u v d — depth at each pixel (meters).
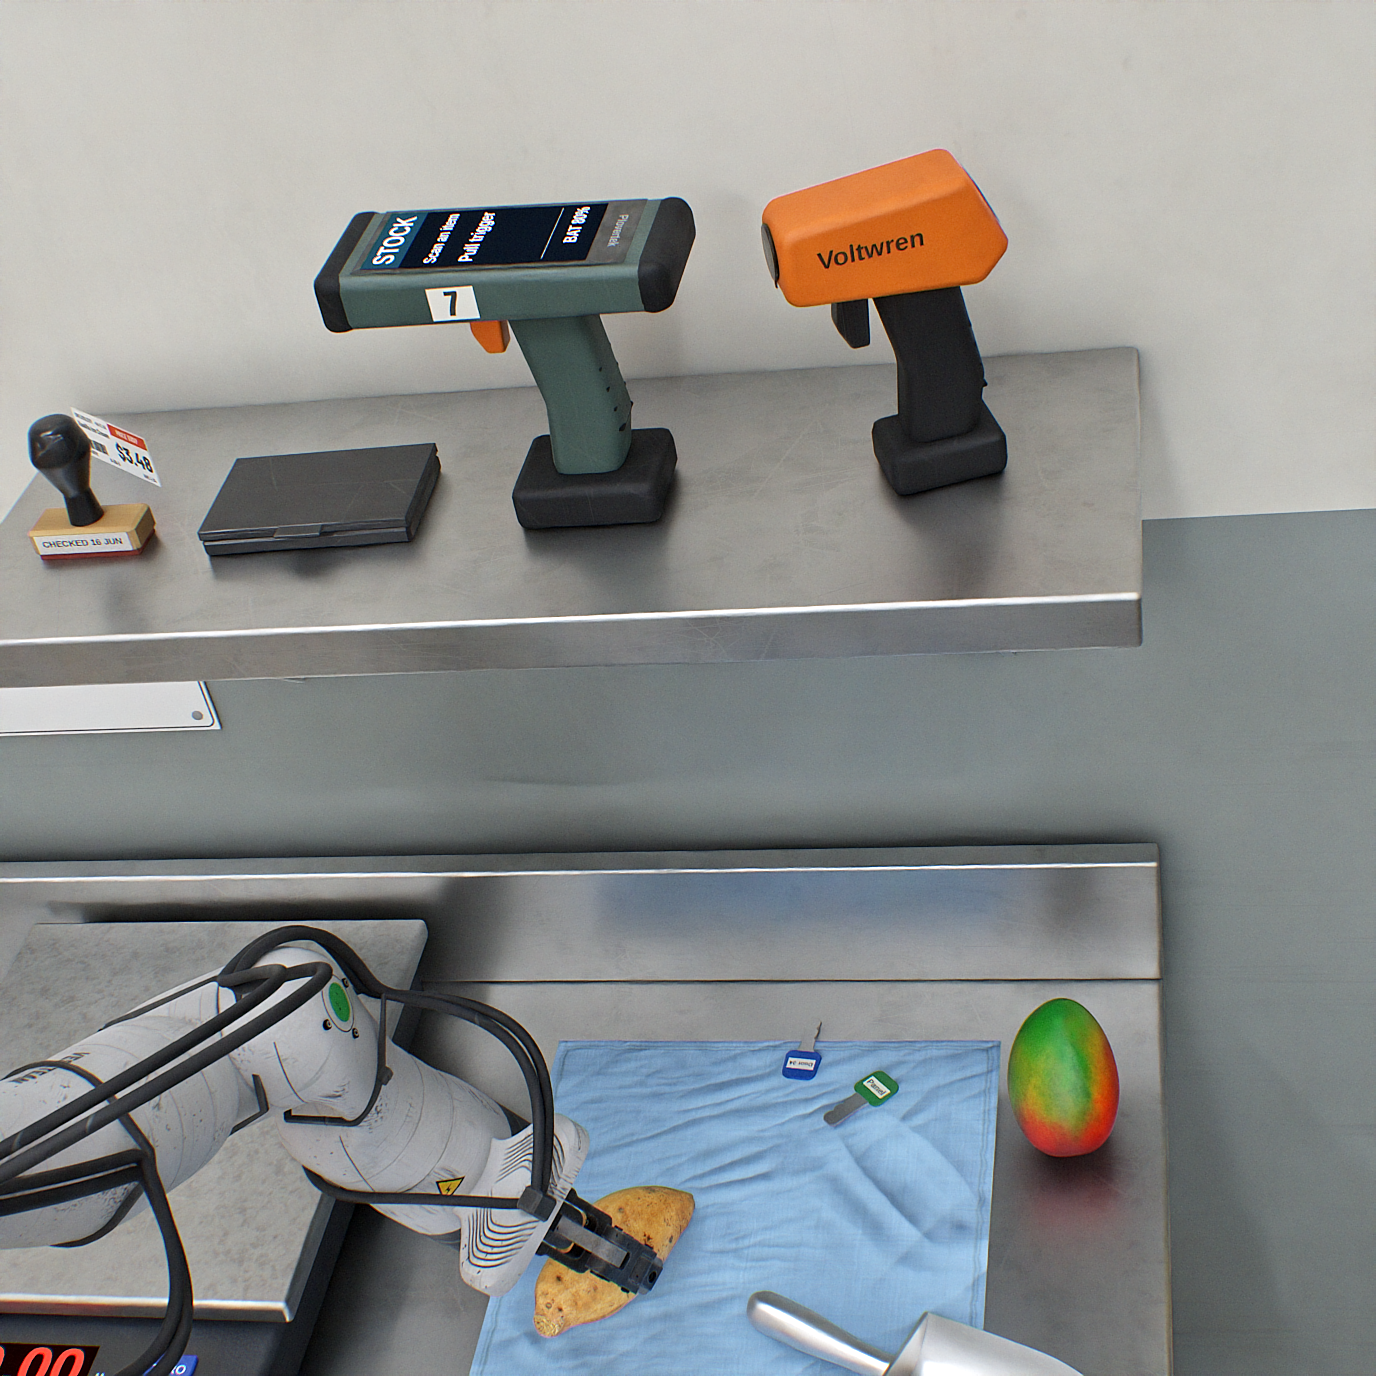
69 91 1.102
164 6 1.064
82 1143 0.779
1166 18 0.993
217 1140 0.860
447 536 1.060
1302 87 1.004
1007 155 1.047
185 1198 1.222
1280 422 1.117
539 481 1.041
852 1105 1.286
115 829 1.445
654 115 1.062
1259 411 1.115
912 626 0.959
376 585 1.035
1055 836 1.321
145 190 1.132
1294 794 1.272
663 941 1.375
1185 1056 1.427
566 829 1.381
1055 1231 1.195
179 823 1.431
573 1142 1.031
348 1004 0.943
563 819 1.376
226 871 1.404
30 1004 1.374
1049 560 0.962
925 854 1.308
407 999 0.994
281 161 1.109
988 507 1.003
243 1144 1.248
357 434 1.157
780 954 1.366
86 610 1.060
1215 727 1.249
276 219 1.131
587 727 1.323
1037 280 1.087
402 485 1.075
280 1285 1.162
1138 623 0.940
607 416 1.017
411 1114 0.997
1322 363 1.092
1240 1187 1.501
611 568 1.014
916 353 0.981
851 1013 1.351
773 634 0.974
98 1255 1.199
